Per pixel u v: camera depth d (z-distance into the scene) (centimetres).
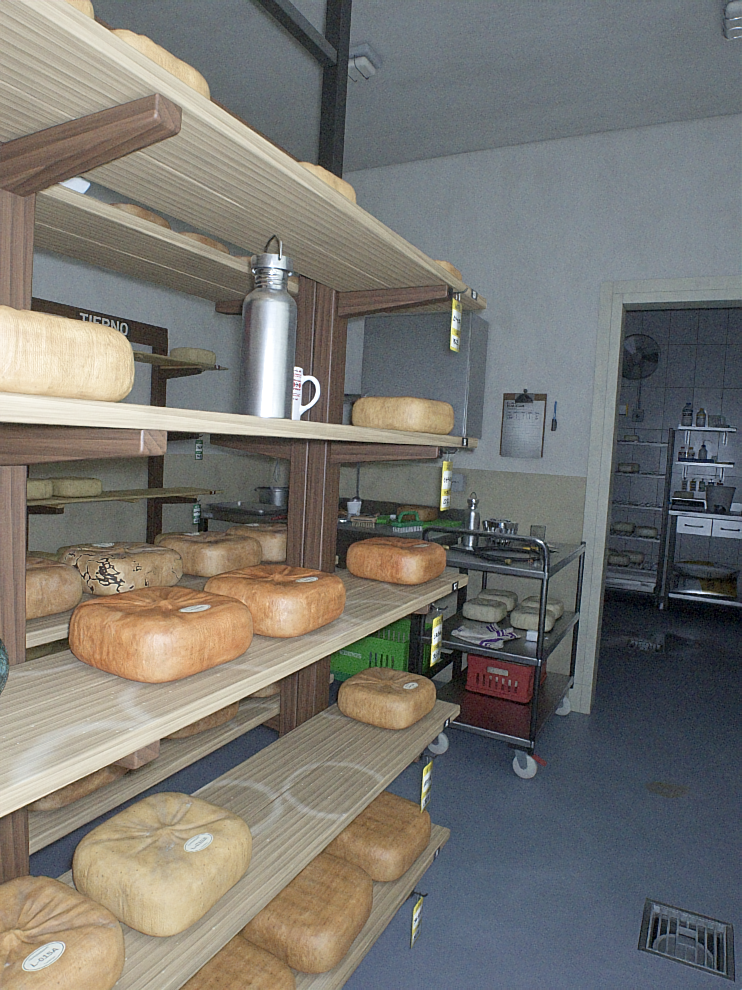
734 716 323.3
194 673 74.5
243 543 132.4
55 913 66.5
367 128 317.6
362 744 125.8
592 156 308.6
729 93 262.8
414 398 127.8
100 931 64.2
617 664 399.6
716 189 284.0
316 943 103.7
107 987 62.7
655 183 295.9
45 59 51.8
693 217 289.0
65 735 58.3
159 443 61.1
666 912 179.6
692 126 287.2
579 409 316.9
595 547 315.2
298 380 98.6
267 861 88.4
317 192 79.9
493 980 152.3
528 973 154.8
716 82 255.7
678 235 292.4
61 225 96.5
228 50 255.5
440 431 134.3
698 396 577.9
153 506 316.1
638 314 599.0
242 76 274.8
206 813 86.2
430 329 322.3
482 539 318.6
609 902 182.0
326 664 141.4
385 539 144.1
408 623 341.0
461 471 347.0
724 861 202.5
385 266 111.9
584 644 319.3
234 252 359.5
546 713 272.6
